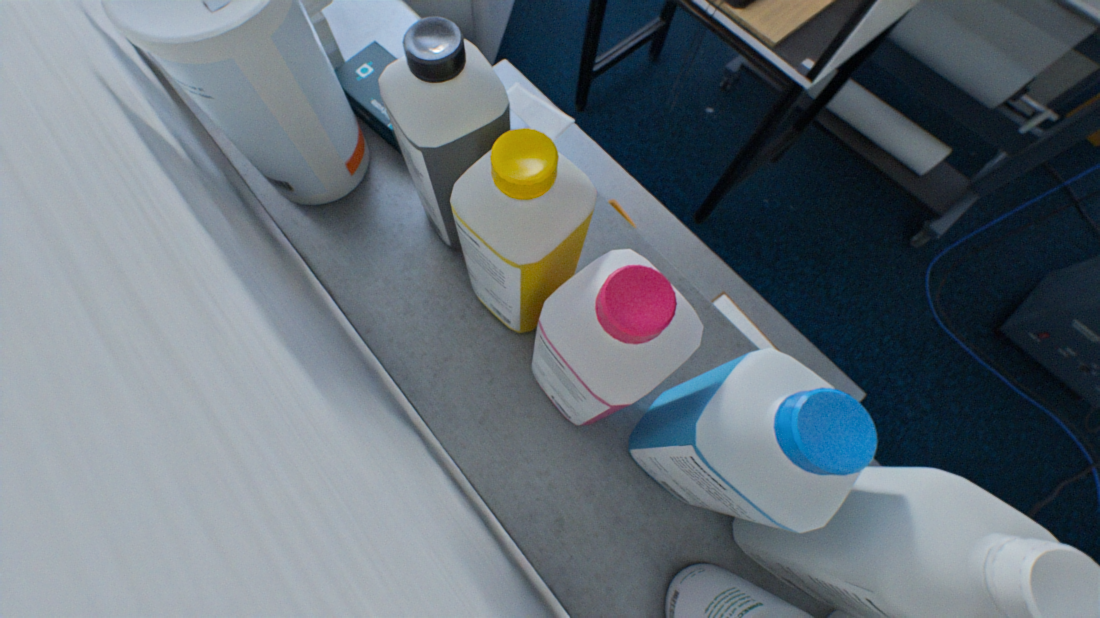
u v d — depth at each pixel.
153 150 0.273
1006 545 0.200
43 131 0.152
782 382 0.239
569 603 0.364
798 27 1.316
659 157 2.181
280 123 0.371
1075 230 2.037
